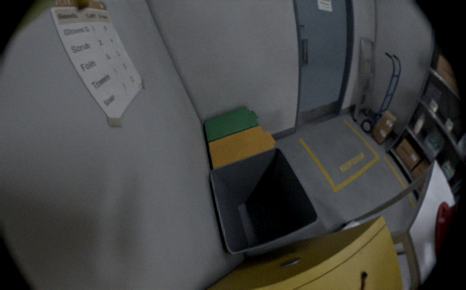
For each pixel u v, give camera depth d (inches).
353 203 33.94
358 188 36.28
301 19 27.86
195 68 34.36
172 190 12.64
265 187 41.42
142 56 13.59
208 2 21.21
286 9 23.74
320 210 38.00
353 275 3.90
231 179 33.05
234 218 33.17
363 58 32.86
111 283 2.48
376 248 4.19
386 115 34.21
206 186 25.73
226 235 19.85
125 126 8.52
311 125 63.59
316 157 51.76
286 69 39.25
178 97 27.34
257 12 24.68
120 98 8.34
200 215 16.95
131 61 10.65
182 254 9.03
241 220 43.42
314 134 59.63
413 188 6.81
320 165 48.79
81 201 3.47
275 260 15.43
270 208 43.49
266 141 33.86
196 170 23.26
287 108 51.85
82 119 4.59
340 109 58.70
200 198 19.77
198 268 9.87
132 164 8.22
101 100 6.21
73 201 3.04
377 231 5.06
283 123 57.58
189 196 16.14
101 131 5.99
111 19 6.47
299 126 65.36
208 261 12.49
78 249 2.16
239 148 34.68
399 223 17.03
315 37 32.76
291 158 55.34
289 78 41.97
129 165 7.87
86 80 4.82
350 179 39.95
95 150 5.25
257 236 38.34
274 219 40.55
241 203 46.71
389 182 29.68
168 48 28.27
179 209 12.38
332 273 4.97
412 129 19.58
